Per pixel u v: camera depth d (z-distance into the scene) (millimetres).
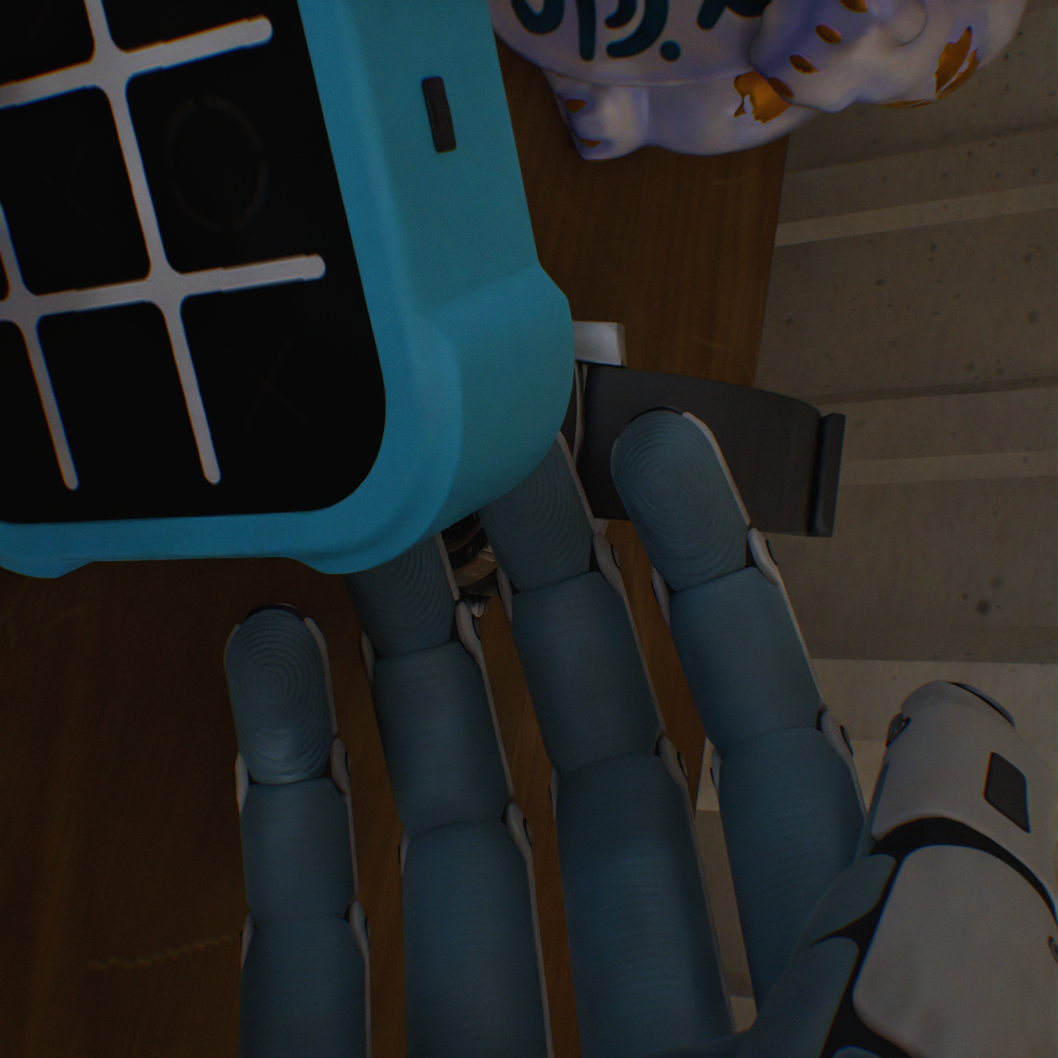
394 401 129
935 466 370
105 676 196
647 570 326
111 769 196
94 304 144
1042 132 390
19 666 184
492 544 193
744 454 215
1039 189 385
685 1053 144
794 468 223
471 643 192
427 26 128
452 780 186
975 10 261
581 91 289
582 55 272
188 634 209
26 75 139
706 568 185
